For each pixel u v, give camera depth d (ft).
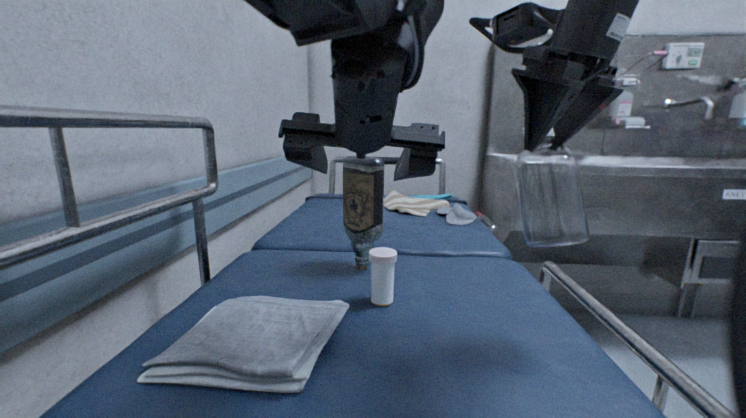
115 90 1.881
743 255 0.251
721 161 5.555
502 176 4.968
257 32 3.769
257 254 2.220
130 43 1.978
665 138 5.607
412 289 1.761
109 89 1.842
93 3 1.731
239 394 1.054
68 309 1.564
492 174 5.473
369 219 1.838
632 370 4.956
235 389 1.074
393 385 1.099
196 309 1.544
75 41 1.639
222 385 1.061
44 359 1.533
